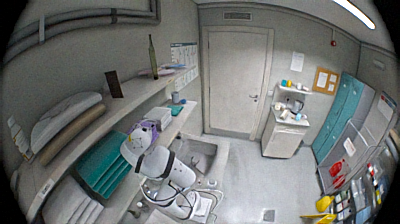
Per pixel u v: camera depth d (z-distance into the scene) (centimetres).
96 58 43.8
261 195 142.3
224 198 147.5
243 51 162.5
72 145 20.4
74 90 35.9
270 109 195.4
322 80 131.1
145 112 89.7
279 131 160.9
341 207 52.8
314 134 182.9
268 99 187.8
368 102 58.1
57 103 27.9
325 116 156.4
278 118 157.6
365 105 63.5
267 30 132.2
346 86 97.8
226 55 174.2
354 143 89.8
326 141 144.6
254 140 241.2
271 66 159.2
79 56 34.3
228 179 174.5
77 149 20.3
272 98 184.3
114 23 44.1
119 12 42.8
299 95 161.9
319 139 169.0
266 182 159.3
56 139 16.8
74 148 19.6
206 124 257.5
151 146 66.2
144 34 71.6
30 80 12.4
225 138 255.9
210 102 228.2
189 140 133.9
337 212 60.7
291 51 135.2
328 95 137.6
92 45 39.2
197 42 168.3
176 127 80.7
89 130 26.1
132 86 56.0
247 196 145.3
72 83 34.2
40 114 19.4
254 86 185.1
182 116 91.7
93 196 34.6
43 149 12.6
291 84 150.3
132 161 33.6
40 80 17.6
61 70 27.1
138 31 65.6
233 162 202.2
